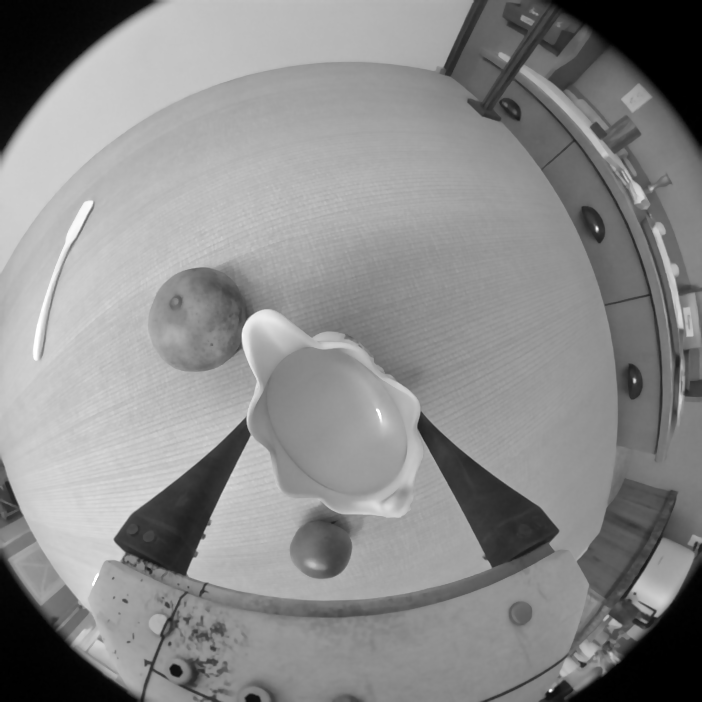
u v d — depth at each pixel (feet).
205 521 0.179
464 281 0.655
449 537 0.614
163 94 0.437
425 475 0.612
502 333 0.664
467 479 0.231
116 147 0.493
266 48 0.447
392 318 0.621
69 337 0.468
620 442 1.037
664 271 0.474
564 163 0.869
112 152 0.490
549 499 0.679
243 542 0.535
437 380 0.628
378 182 0.640
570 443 0.701
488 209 0.692
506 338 0.666
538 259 0.712
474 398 0.641
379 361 0.611
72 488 0.414
